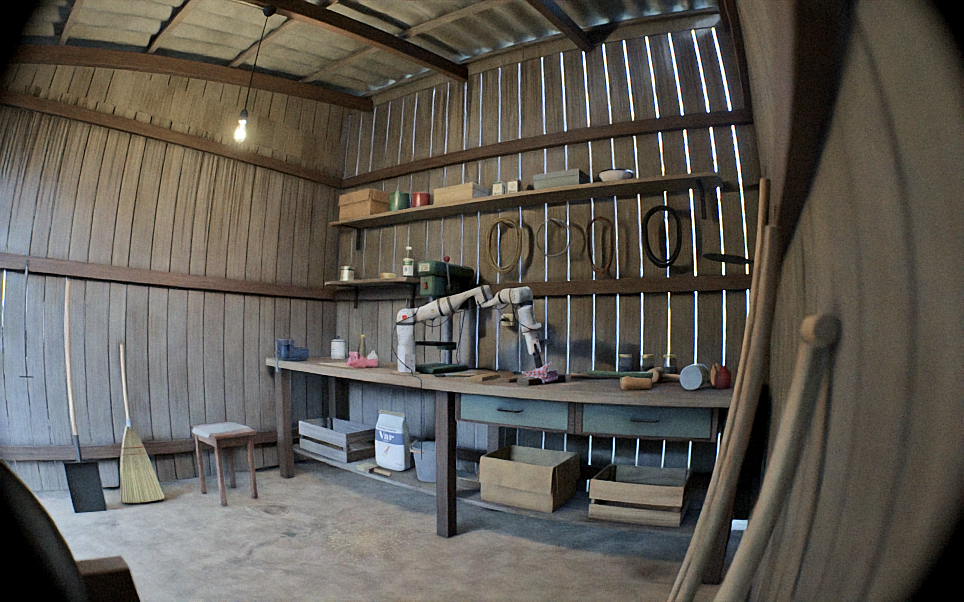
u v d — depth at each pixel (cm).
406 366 249.0
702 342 237.4
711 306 236.5
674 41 252.9
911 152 14.7
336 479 315.9
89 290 204.9
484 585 178.5
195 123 267.4
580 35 264.0
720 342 232.2
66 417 182.4
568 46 289.5
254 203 313.9
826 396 42.3
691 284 238.5
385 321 351.1
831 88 28.3
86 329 201.8
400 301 345.2
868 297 25.7
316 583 166.3
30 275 168.4
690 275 243.8
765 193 100.6
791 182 52.6
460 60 330.3
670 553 197.4
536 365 226.6
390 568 190.0
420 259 338.6
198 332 272.8
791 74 28.1
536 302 290.3
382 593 165.9
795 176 50.1
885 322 21.4
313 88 323.5
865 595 15.3
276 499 259.9
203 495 241.1
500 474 228.2
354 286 358.2
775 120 49.3
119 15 168.4
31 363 165.6
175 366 255.7
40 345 172.5
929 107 11.4
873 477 20.0
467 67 331.0
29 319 166.8
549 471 215.7
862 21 16.7
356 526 236.0
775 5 25.9
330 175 372.0
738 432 70.0
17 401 153.1
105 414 207.1
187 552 165.0
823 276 46.8
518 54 309.2
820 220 46.5
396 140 361.2
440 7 253.2
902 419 16.6
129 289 229.8
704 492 226.7
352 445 324.8
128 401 222.9
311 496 274.9
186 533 184.2
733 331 229.1
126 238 227.8
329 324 373.8
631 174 250.8
